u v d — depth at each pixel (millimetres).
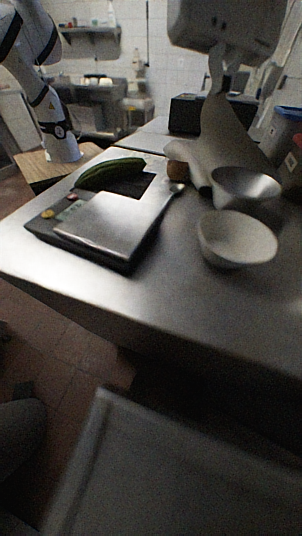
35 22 400
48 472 629
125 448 116
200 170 309
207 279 189
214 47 199
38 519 557
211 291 179
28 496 589
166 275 191
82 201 248
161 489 105
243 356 139
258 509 100
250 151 259
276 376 157
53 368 852
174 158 370
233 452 113
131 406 129
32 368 849
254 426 419
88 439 115
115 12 2034
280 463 120
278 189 233
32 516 561
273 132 398
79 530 93
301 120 320
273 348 144
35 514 564
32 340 934
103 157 421
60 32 2216
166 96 2567
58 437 692
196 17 166
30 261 198
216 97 241
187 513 99
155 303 168
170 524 96
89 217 206
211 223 210
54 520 92
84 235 184
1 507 565
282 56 1021
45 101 516
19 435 548
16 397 730
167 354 347
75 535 92
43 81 497
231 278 191
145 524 96
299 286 186
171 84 2435
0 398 767
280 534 93
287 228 256
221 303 170
